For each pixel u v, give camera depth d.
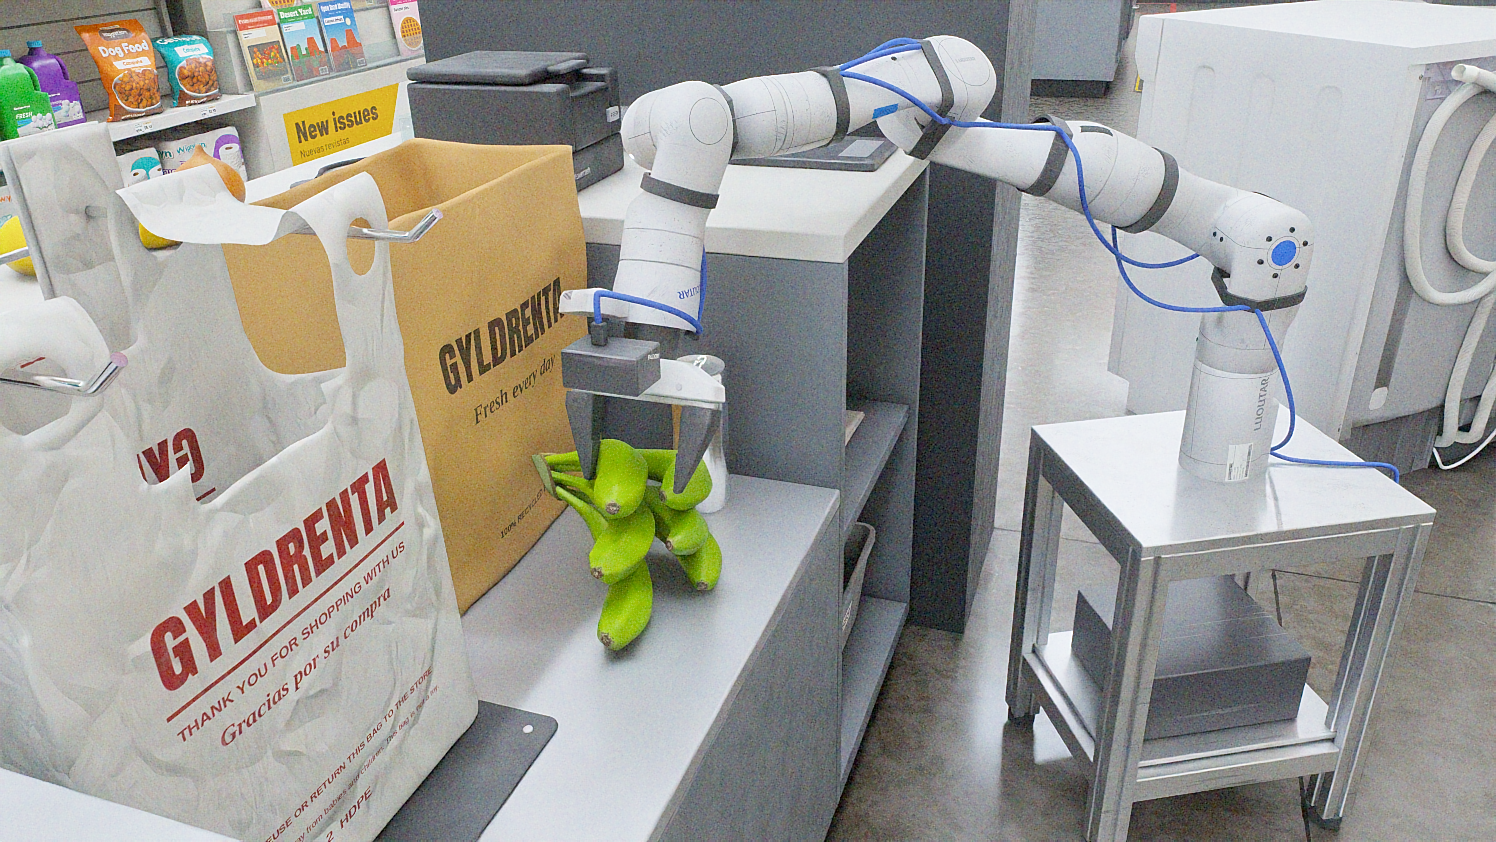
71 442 0.492
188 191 0.701
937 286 1.618
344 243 0.645
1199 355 1.297
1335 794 1.432
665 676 0.910
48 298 0.713
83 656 0.514
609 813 0.776
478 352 0.965
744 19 1.548
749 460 1.207
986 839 1.462
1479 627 1.839
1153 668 1.283
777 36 1.543
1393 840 1.442
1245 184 2.182
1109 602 1.508
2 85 3.208
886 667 1.613
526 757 0.823
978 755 1.603
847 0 1.491
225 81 4.109
